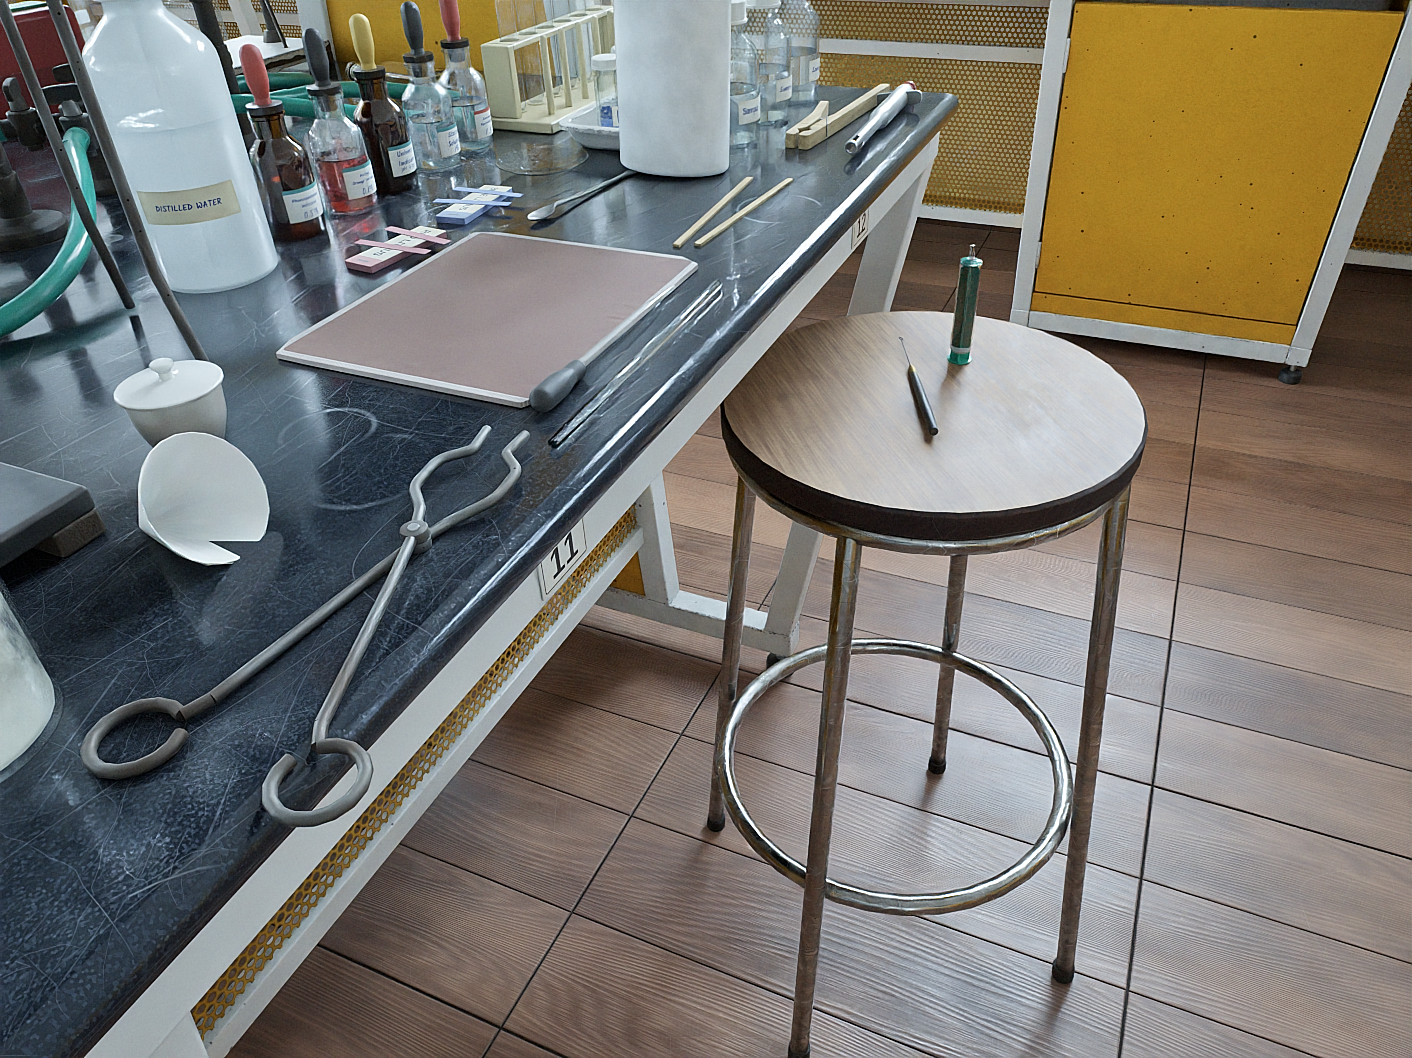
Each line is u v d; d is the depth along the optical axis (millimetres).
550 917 1191
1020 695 1115
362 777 314
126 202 487
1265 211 1951
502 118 932
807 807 1305
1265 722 1393
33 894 289
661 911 1192
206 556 413
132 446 493
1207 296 2106
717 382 617
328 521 435
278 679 357
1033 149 2044
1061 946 1074
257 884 339
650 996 1108
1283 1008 1072
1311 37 1737
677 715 1443
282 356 562
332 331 583
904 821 1282
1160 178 1989
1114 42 1863
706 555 1742
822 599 1637
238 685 352
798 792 1325
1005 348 875
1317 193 1894
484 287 628
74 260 632
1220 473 1886
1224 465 1907
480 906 1206
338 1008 1110
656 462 561
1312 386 2137
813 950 948
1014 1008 1083
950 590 1128
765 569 1705
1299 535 1726
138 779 323
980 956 1132
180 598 396
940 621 1584
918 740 1389
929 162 1004
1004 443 751
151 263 505
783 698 1463
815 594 1648
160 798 316
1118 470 716
